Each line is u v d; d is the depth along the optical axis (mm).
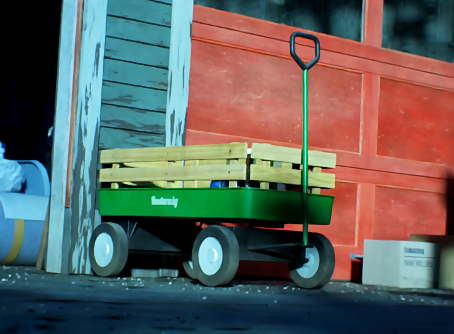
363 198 5731
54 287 3119
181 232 4534
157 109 4765
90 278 4039
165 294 3050
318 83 5560
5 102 11286
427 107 6082
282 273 5365
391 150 5891
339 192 5638
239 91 5232
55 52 10572
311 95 5527
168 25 4810
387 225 5860
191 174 4048
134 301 2570
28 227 5207
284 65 5416
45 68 11020
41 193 5729
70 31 4557
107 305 2338
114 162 4391
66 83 4546
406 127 5970
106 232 4323
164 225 4480
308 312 2425
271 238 4028
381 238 5829
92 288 3194
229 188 3880
